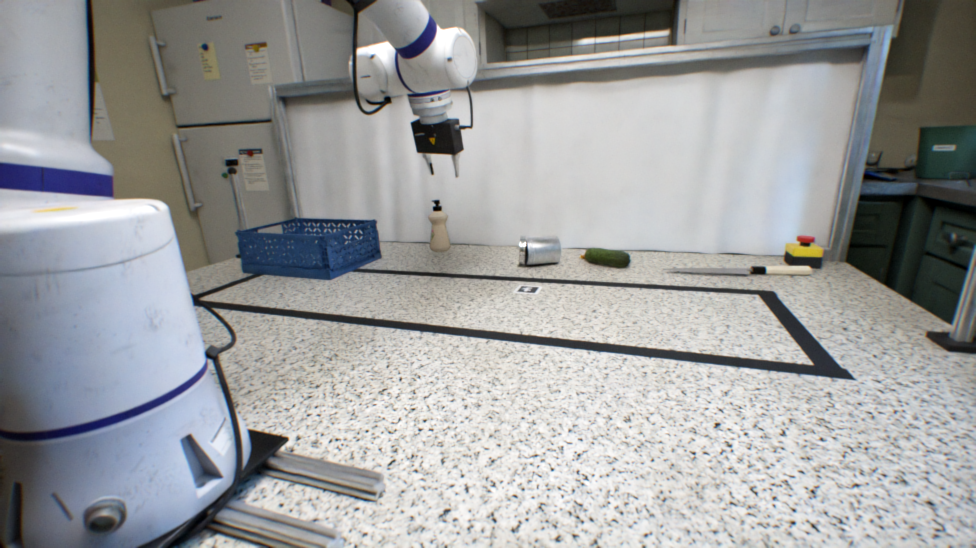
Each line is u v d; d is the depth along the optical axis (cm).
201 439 42.3
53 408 34.3
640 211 138.4
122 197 180.1
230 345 52.9
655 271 118.6
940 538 38.5
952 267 120.3
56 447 35.2
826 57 113.0
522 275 119.6
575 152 139.1
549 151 141.6
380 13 68.8
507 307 96.7
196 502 40.7
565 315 91.0
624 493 44.7
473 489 46.0
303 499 45.5
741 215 130.3
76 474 35.9
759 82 118.8
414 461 50.4
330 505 44.6
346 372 71.2
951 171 128.0
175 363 40.2
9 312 31.8
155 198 192.6
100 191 49.8
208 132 193.9
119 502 36.8
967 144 130.1
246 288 117.5
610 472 47.6
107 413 36.1
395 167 160.5
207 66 184.0
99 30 169.3
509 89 139.8
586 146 138.0
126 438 37.3
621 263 120.9
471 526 41.5
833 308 89.3
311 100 163.1
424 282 116.8
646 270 119.8
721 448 50.6
